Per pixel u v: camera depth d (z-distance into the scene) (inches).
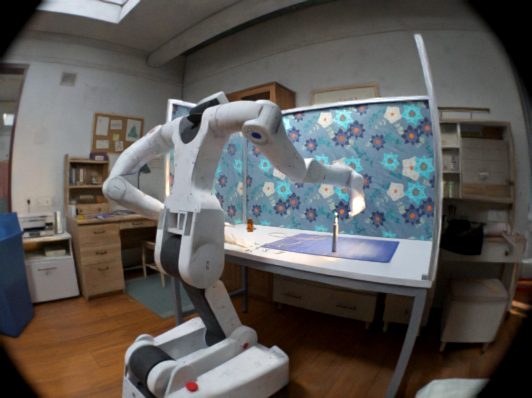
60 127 83.57
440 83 60.91
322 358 54.22
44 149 78.72
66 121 85.47
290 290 77.37
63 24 65.11
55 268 68.69
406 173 51.93
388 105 53.17
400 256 38.98
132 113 111.64
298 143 68.99
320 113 64.44
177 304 60.56
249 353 36.16
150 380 24.86
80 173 87.39
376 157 56.23
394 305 58.45
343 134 61.01
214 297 34.37
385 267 33.95
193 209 31.04
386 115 53.77
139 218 92.66
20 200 71.02
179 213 32.72
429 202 48.76
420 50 25.00
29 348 38.59
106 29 80.69
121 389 37.67
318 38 84.39
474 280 46.94
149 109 118.93
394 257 38.71
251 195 79.60
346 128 60.39
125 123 109.13
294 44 90.74
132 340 58.01
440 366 40.13
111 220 83.31
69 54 79.41
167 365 26.70
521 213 46.37
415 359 46.17
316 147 65.81
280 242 53.09
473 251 44.95
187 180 32.28
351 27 76.64
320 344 60.81
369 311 62.38
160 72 120.99
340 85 82.32
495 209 52.31
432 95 25.12
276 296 80.51
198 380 28.59
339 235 60.42
